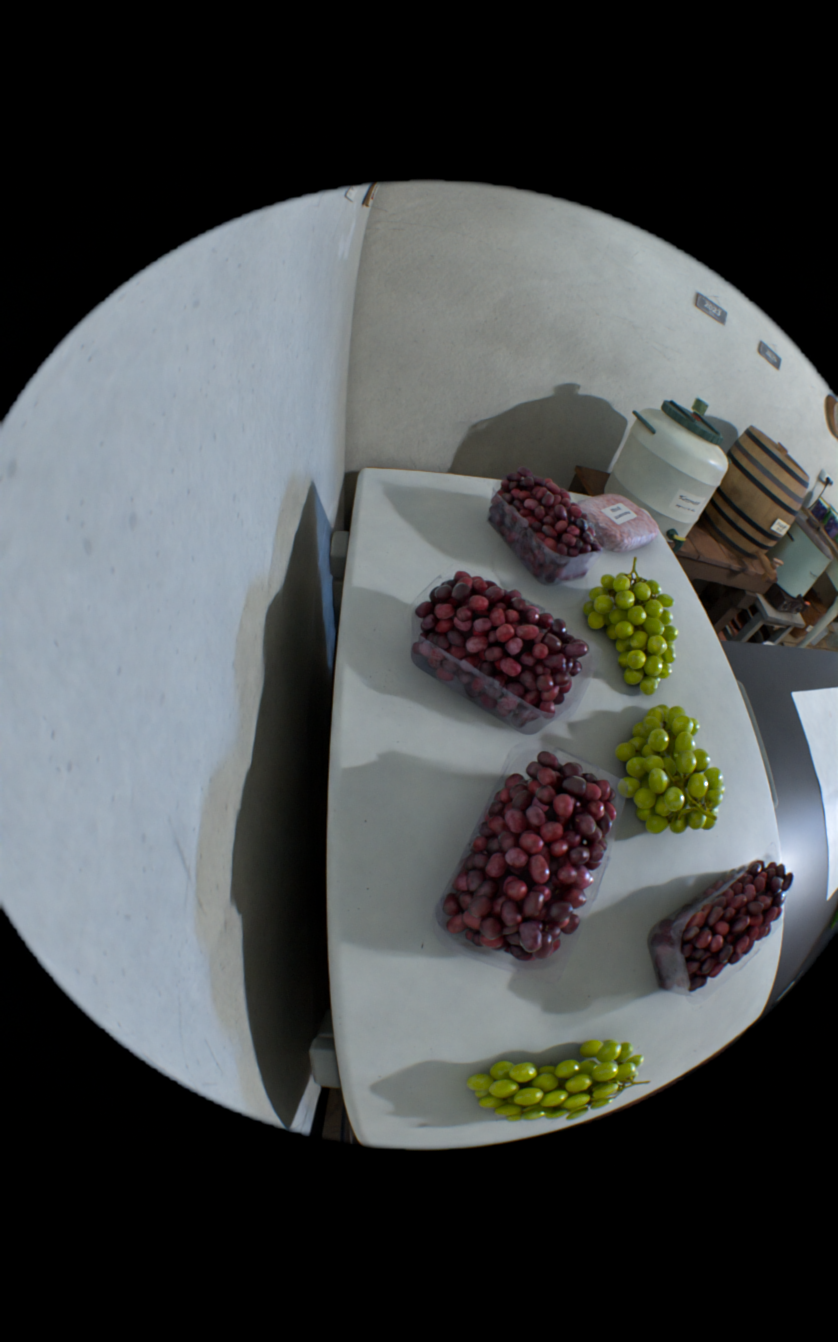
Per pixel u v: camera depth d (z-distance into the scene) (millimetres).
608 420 1168
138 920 143
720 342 758
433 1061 224
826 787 587
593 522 601
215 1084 112
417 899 314
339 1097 393
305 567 730
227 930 273
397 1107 181
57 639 111
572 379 1045
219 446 254
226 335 199
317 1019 624
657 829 337
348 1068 210
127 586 165
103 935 106
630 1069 161
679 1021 235
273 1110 163
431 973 277
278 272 232
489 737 409
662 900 326
